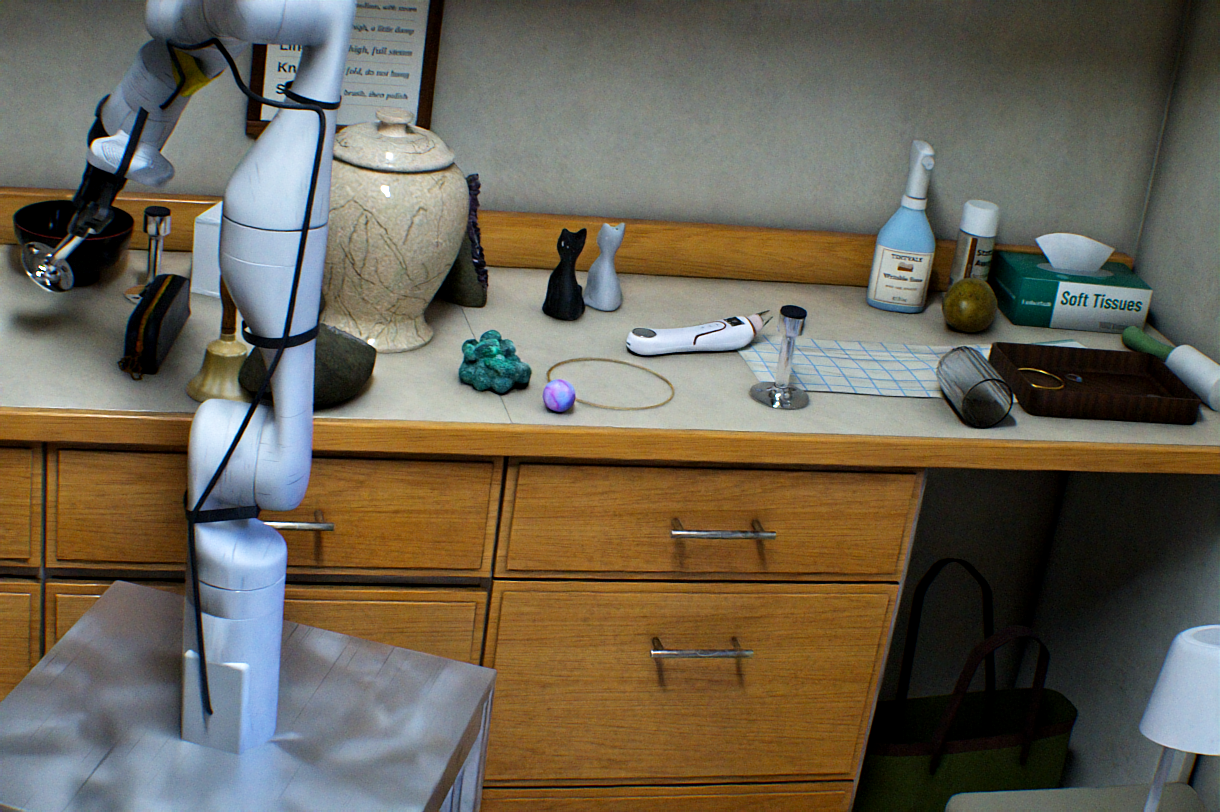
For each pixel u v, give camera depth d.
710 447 2.233
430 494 2.194
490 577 2.275
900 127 2.733
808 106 2.688
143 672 1.945
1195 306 2.734
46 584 2.134
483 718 2.034
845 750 2.474
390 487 2.179
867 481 2.319
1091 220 2.863
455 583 2.267
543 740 2.361
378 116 2.262
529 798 2.394
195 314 2.345
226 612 1.786
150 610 2.059
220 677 1.811
